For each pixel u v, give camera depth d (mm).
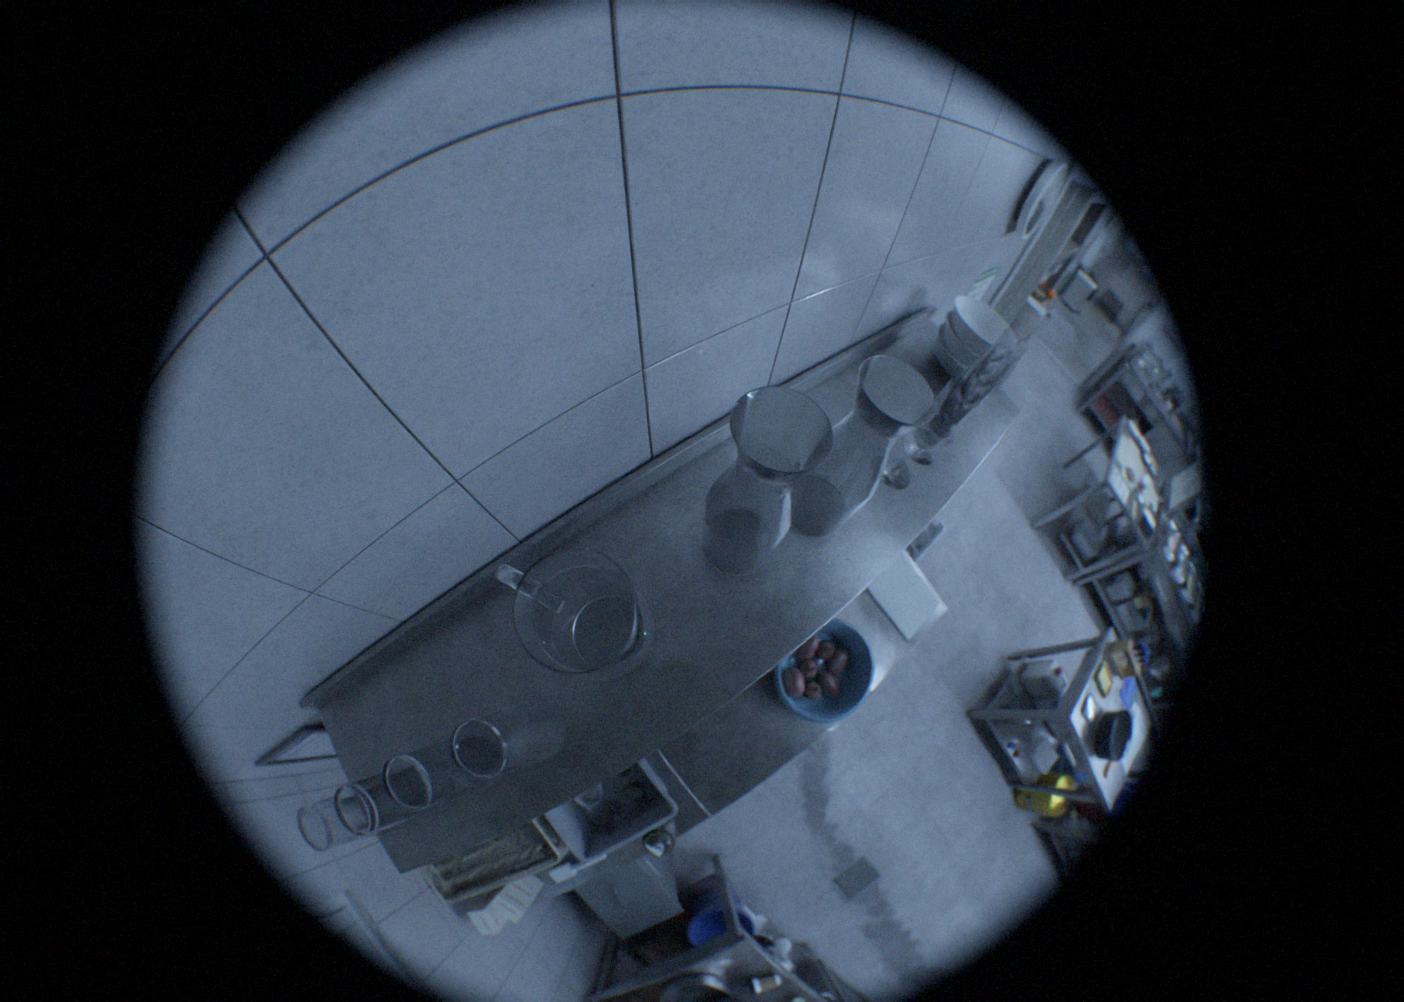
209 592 180
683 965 770
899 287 529
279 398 154
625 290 274
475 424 292
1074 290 3281
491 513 402
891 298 547
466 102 100
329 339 157
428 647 464
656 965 863
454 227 158
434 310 192
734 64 136
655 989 705
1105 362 2381
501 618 482
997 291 940
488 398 280
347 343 166
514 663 460
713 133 183
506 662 460
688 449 529
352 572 311
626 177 190
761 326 420
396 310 175
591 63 110
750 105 170
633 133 162
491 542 444
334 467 221
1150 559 1309
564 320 265
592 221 207
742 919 1189
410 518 320
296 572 254
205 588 175
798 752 1070
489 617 482
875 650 1183
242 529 183
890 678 1925
